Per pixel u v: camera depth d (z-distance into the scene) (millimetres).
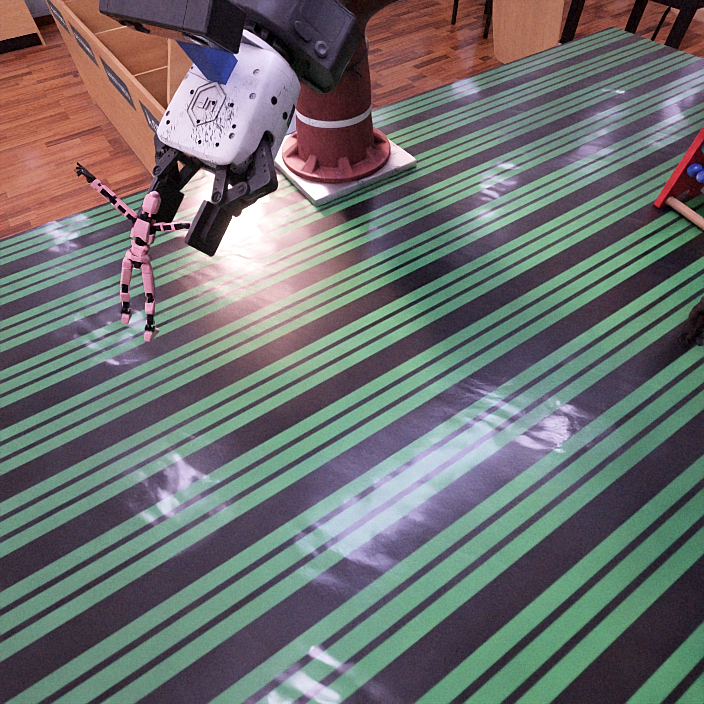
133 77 1604
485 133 934
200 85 379
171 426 551
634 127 933
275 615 429
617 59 1125
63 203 2251
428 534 469
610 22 3444
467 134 934
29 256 744
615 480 497
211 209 379
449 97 1031
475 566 450
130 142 2344
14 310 673
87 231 778
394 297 668
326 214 789
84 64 2376
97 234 773
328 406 562
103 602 439
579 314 639
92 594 444
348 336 627
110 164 2451
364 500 491
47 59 3308
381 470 511
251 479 509
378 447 528
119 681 402
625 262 699
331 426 545
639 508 479
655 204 776
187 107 382
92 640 421
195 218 375
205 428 548
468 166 865
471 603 431
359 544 465
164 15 301
